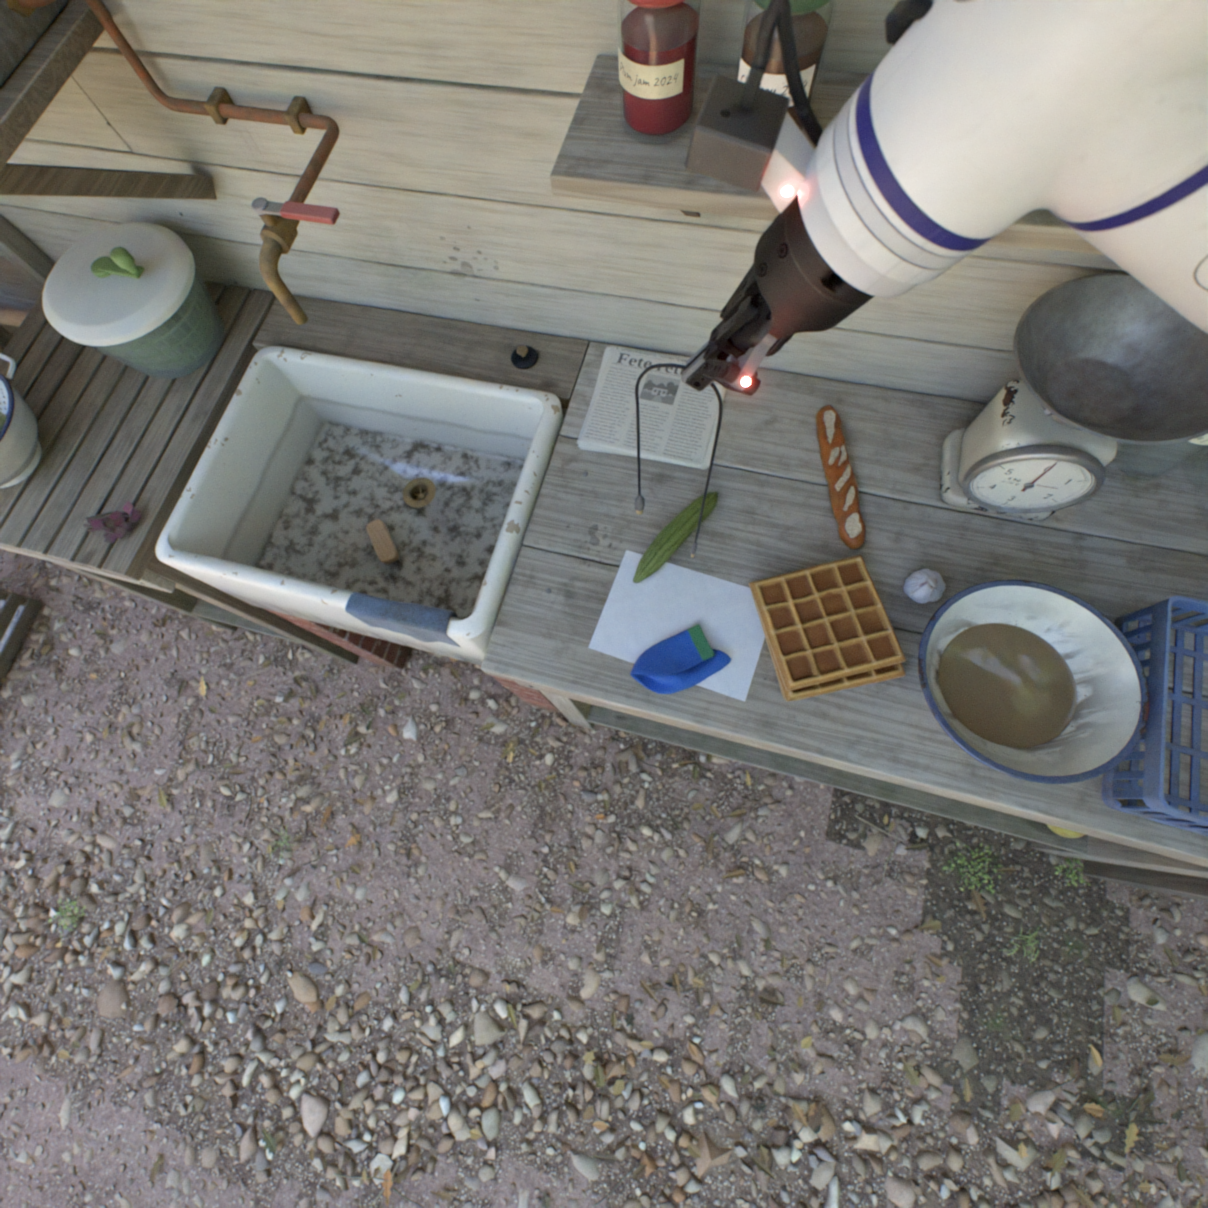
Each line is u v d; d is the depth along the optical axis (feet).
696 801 5.378
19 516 3.534
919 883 5.007
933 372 3.100
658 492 3.195
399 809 5.589
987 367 2.982
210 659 6.233
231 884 5.544
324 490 4.137
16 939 5.538
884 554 2.976
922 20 0.848
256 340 3.789
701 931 5.048
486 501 3.991
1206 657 2.683
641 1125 4.700
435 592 3.822
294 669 6.114
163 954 5.428
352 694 5.975
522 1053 4.939
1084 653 2.590
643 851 5.291
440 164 2.732
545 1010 4.993
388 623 3.082
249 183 3.146
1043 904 4.882
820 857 5.136
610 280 3.102
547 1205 4.555
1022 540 2.933
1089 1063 4.551
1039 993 4.705
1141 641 2.728
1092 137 0.785
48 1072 5.186
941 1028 4.698
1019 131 0.797
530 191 2.736
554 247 3.000
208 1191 4.810
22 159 3.444
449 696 5.872
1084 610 2.546
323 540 4.016
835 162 0.975
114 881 5.671
